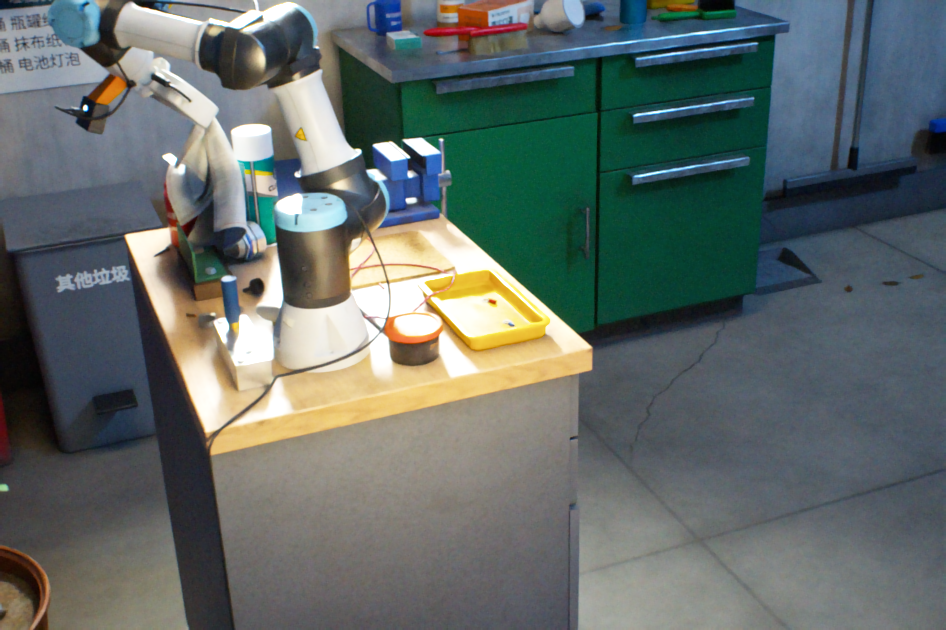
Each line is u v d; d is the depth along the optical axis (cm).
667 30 320.3
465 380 152.4
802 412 314.4
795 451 297.3
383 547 158.9
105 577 259.2
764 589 249.5
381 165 201.2
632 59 314.2
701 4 331.9
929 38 414.4
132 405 297.3
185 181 188.1
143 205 301.4
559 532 169.7
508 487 163.0
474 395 153.8
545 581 172.2
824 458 294.1
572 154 318.3
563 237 327.3
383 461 153.6
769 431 306.2
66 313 289.8
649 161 328.4
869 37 395.8
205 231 193.1
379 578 160.6
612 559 260.0
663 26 324.9
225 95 329.1
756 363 339.7
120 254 288.8
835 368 335.7
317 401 146.9
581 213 326.5
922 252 409.0
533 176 316.4
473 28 298.6
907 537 264.3
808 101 405.1
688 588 250.5
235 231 183.9
